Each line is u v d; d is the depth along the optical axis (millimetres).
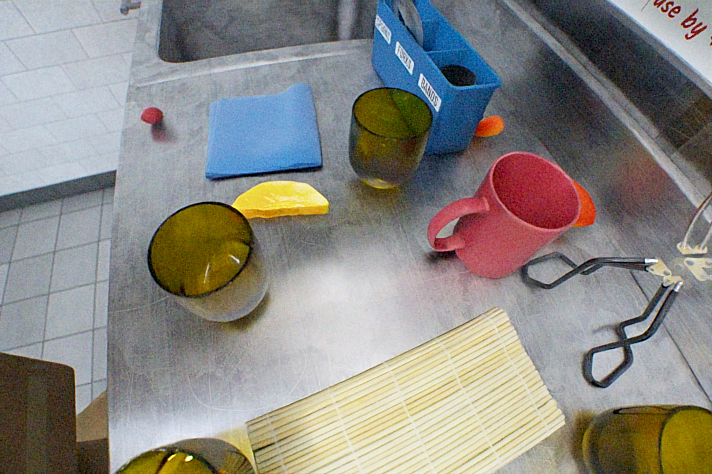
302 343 276
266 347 272
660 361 286
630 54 289
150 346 264
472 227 284
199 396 250
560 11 348
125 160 355
